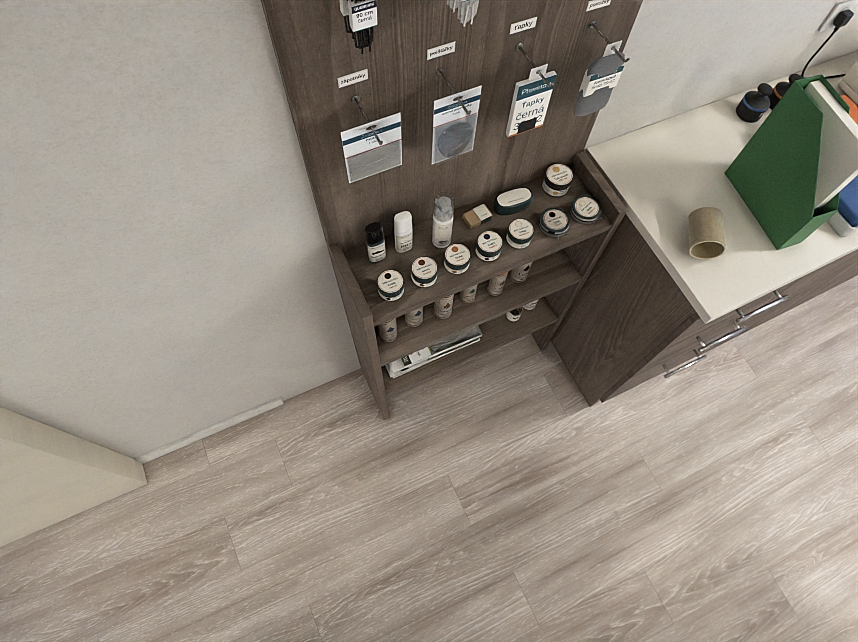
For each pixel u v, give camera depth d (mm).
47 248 935
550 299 1893
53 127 752
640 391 2107
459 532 1892
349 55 844
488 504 1931
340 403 2072
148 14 681
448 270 1295
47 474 1505
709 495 1950
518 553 1866
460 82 999
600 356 1835
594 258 1520
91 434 1615
